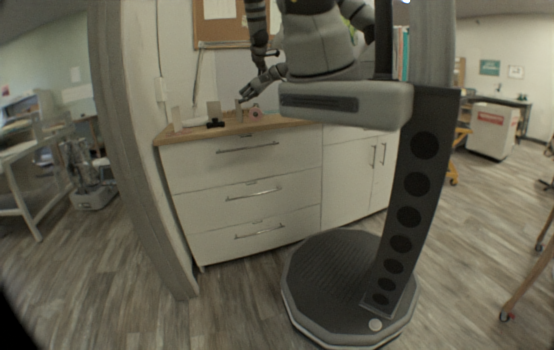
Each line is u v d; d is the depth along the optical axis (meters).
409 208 0.451
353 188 1.281
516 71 3.033
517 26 2.725
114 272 0.911
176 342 0.618
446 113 0.352
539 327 0.364
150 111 0.800
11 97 1.689
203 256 0.994
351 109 0.337
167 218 0.771
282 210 1.109
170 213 0.862
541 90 2.579
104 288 0.780
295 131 1.006
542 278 0.608
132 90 0.585
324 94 0.365
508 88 3.303
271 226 1.111
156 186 0.722
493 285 0.739
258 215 1.057
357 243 0.957
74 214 1.359
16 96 1.787
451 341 0.550
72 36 2.315
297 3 0.326
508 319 0.495
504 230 1.101
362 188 1.317
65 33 2.222
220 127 0.901
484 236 1.109
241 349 0.640
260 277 1.039
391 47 0.482
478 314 0.622
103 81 0.498
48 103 2.308
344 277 0.769
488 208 1.388
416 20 0.350
